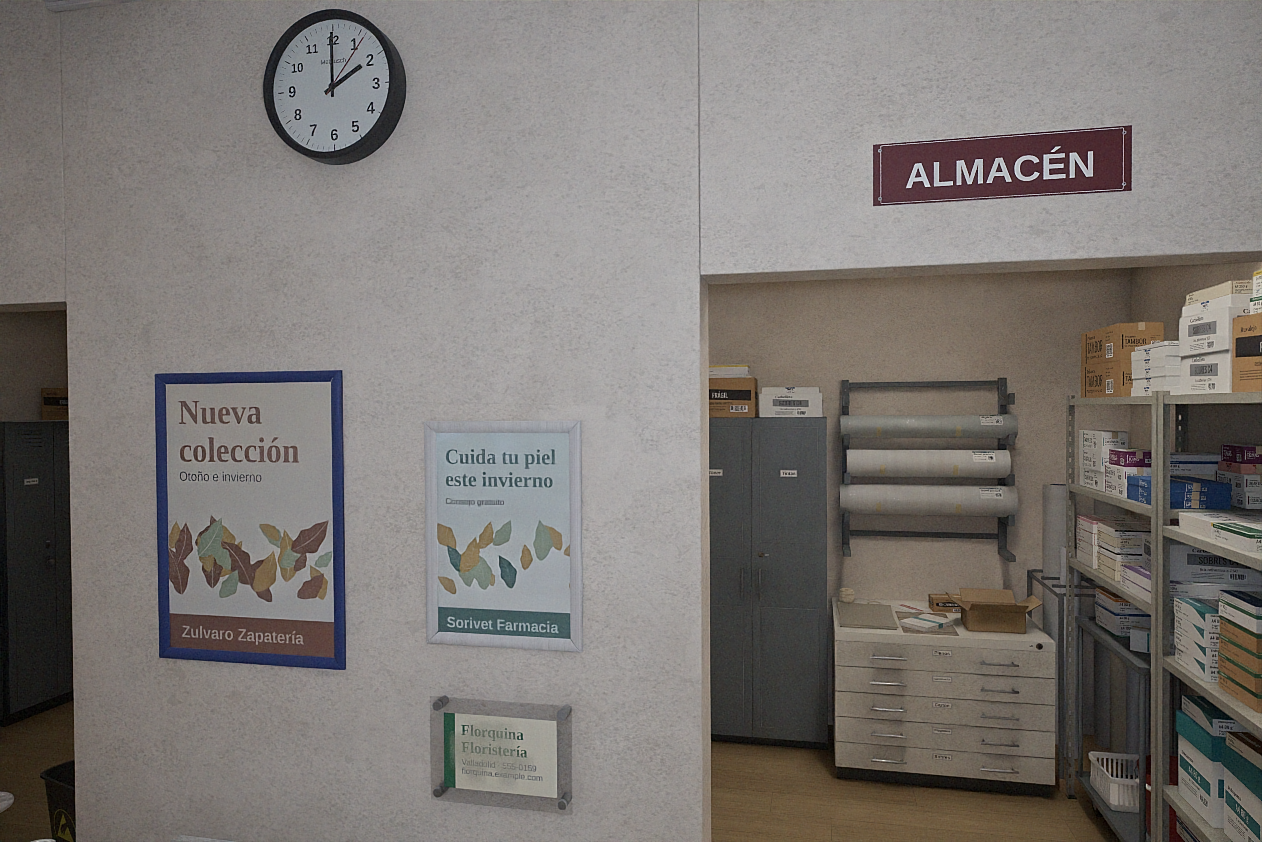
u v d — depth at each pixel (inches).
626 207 59.43
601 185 59.81
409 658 63.82
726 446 168.50
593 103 59.83
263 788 66.85
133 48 68.29
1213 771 96.32
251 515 66.42
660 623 59.43
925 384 173.82
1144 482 115.33
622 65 59.31
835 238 56.29
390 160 63.42
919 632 150.72
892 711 148.63
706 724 61.03
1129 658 120.95
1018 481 171.28
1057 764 154.73
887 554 177.25
